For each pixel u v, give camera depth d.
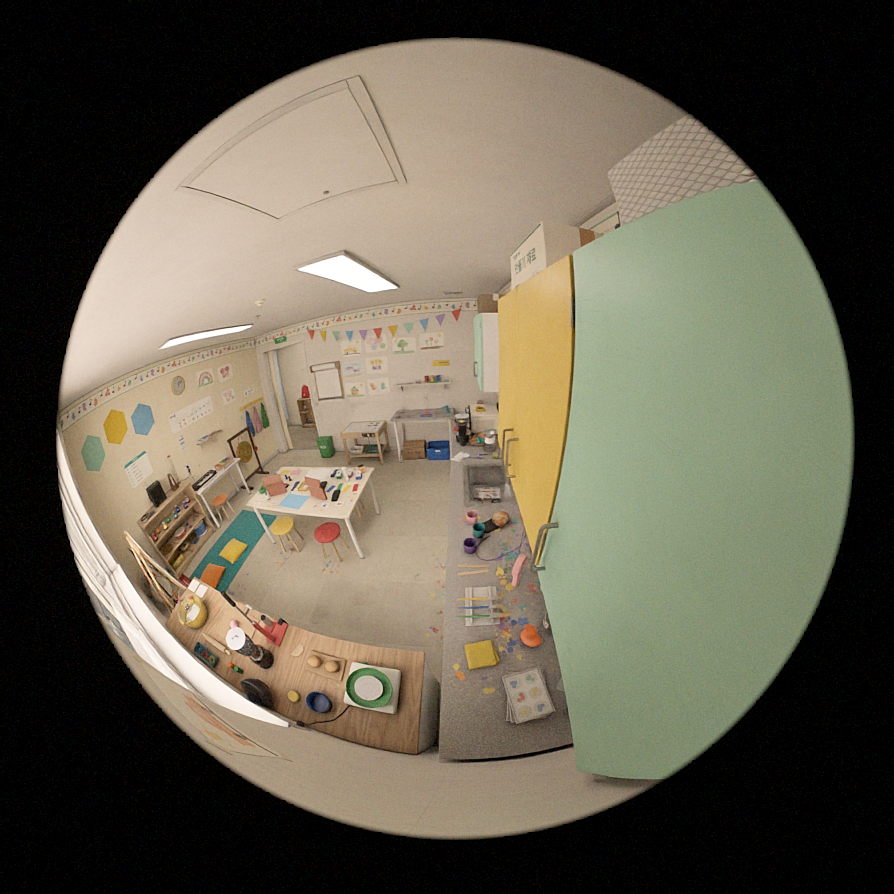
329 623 1.466
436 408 3.948
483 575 1.075
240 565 1.788
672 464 0.144
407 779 0.129
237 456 2.974
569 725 0.359
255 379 3.560
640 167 0.097
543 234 0.451
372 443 4.232
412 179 0.424
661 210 0.084
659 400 0.158
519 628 0.797
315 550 2.199
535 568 0.454
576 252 0.245
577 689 0.205
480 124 0.201
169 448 1.682
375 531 2.524
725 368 0.083
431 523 2.645
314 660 0.683
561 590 0.354
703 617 0.075
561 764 0.150
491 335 1.792
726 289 0.063
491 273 1.749
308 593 1.702
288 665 0.642
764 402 0.055
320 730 0.378
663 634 0.108
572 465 0.351
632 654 0.135
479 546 1.251
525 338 0.572
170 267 0.281
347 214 0.565
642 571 0.164
